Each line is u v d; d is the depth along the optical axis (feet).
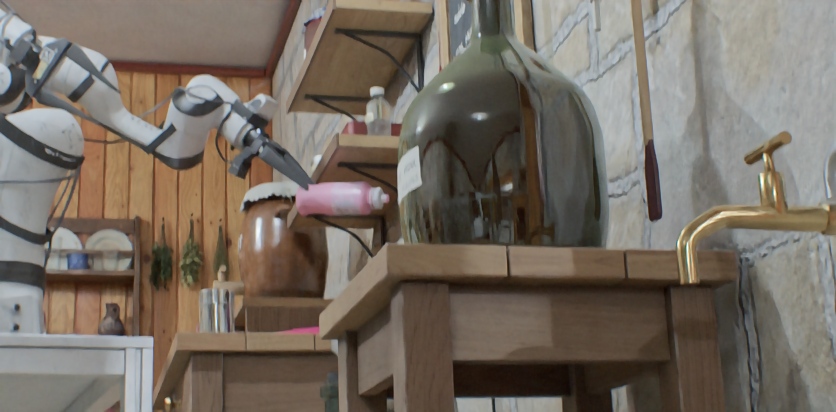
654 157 4.742
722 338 4.593
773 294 4.252
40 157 6.389
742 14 4.509
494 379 5.113
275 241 10.341
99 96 8.624
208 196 16.245
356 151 8.411
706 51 4.775
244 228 10.551
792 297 4.136
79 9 14.813
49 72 7.754
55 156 6.419
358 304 4.464
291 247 10.337
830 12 3.967
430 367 4.027
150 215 15.996
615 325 4.270
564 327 4.223
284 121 15.598
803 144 4.101
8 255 6.348
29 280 6.366
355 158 8.559
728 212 3.582
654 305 4.325
